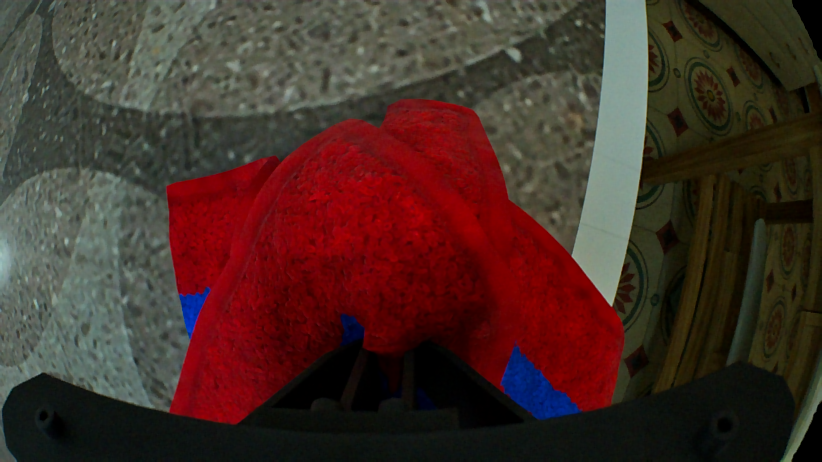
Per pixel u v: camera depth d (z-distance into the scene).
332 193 0.093
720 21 0.945
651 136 0.976
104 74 0.150
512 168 0.152
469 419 0.083
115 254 0.149
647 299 0.969
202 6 0.151
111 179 0.150
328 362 0.086
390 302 0.086
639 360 0.966
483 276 0.090
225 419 0.123
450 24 0.152
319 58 0.152
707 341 0.741
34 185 0.149
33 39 0.150
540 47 0.153
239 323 0.109
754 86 0.989
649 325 0.968
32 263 0.148
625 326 0.967
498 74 0.152
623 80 0.156
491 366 0.106
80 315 0.149
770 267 0.978
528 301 0.138
